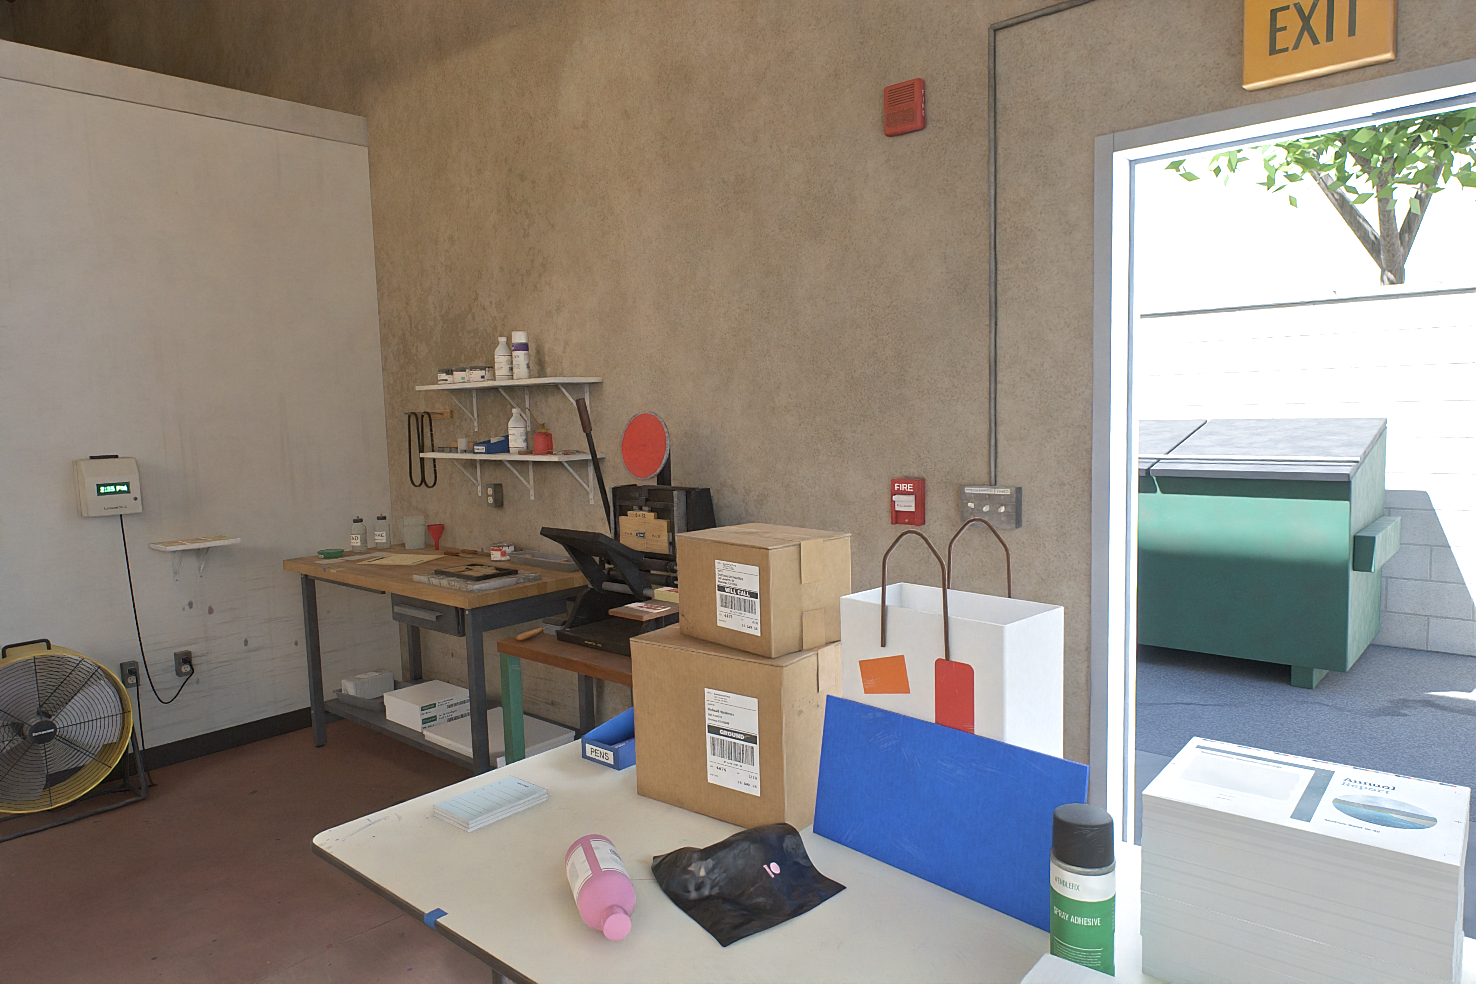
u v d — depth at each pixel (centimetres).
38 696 356.9
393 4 452.3
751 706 143.3
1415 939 90.3
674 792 155.0
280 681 459.3
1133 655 262.1
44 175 380.8
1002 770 122.1
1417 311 533.5
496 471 432.0
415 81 446.1
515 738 321.3
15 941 283.6
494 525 437.0
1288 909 97.1
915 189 278.3
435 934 280.6
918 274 280.3
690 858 127.9
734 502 337.1
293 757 429.5
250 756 432.4
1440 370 529.1
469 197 426.1
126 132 401.4
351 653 485.5
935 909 121.8
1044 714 129.1
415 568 400.1
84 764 399.9
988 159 260.7
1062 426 255.8
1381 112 210.3
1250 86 214.7
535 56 386.7
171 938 282.7
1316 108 209.9
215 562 435.0
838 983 107.0
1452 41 194.3
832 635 150.5
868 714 138.7
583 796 160.5
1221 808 100.6
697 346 342.0
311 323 463.0
